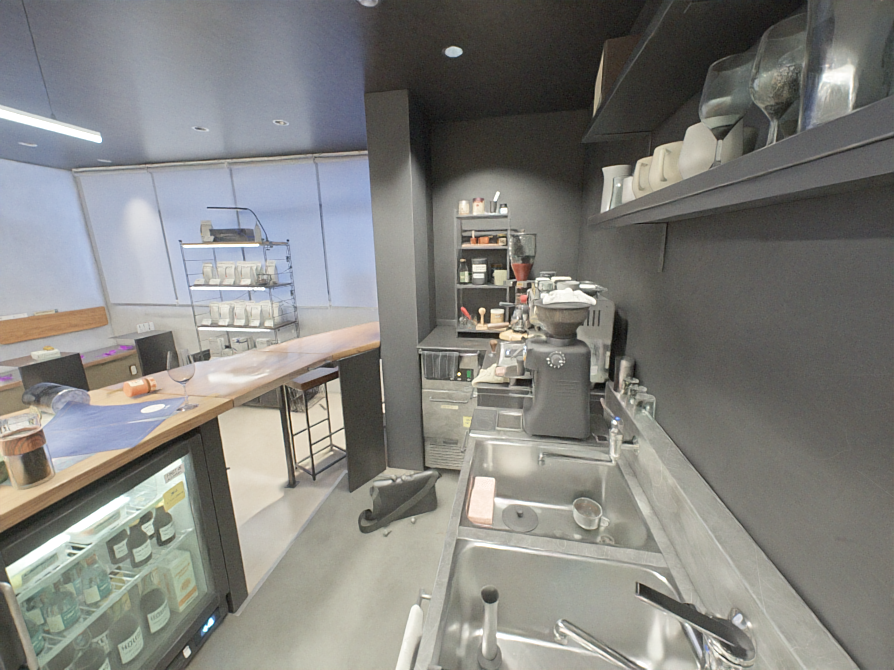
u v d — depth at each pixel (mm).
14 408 2945
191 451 1241
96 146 2816
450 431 2195
